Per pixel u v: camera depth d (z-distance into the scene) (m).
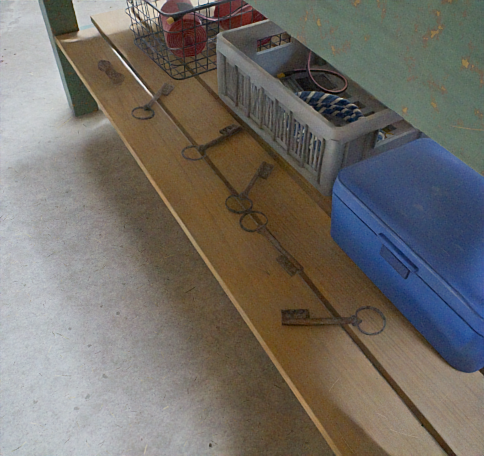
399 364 0.634
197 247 0.773
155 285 1.007
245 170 0.887
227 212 0.816
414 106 0.275
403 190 0.670
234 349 0.911
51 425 0.815
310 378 0.621
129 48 1.183
